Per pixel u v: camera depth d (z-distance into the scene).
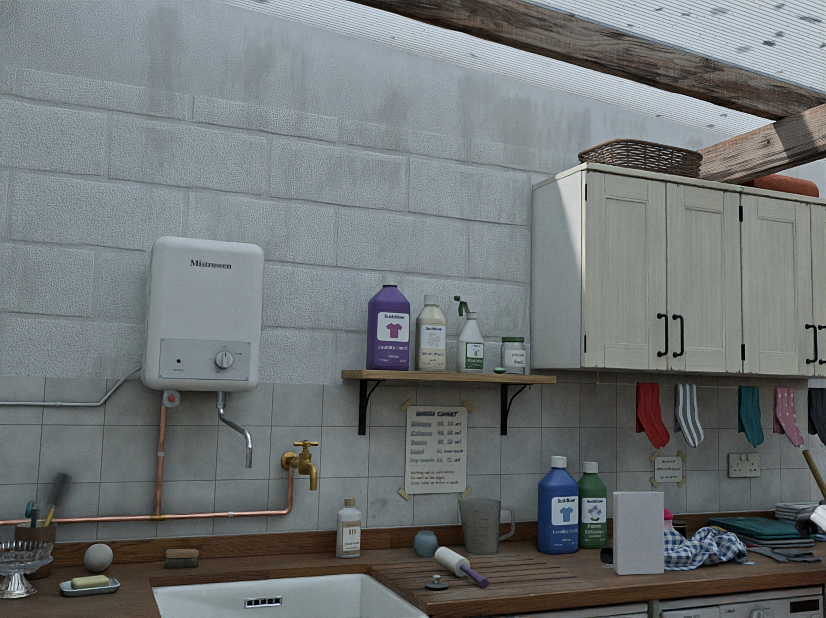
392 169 2.559
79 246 2.185
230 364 2.071
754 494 3.000
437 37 2.506
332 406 2.404
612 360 2.434
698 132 3.067
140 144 2.267
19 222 2.130
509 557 2.340
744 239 2.680
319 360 2.414
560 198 2.575
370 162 2.532
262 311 2.360
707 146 3.079
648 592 2.055
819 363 2.760
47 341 2.131
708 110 2.891
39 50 2.189
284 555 2.287
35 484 2.081
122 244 2.225
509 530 2.583
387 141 2.562
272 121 2.420
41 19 2.198
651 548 2.181
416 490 2.480
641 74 2.378
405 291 2.540
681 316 2.507
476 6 2.177
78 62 2.225
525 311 2.706
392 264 2.531
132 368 2.207
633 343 2.476
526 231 2.731
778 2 2.132
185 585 2.022
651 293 2.512
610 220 2.483
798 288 2.755
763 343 2.680
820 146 2.442
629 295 2.486
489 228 2.676
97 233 2.202
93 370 2.168
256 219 2.376
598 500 2.518
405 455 2.479
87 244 2.192
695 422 2.599
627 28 2.343
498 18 2.202
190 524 2.219
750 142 2.705
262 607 2.073
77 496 2.116
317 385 2.392
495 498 2.586
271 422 2.330
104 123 2.235
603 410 2.774
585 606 2.056
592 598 1.990
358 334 2.471
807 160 2.529
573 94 2.854
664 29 2.330
